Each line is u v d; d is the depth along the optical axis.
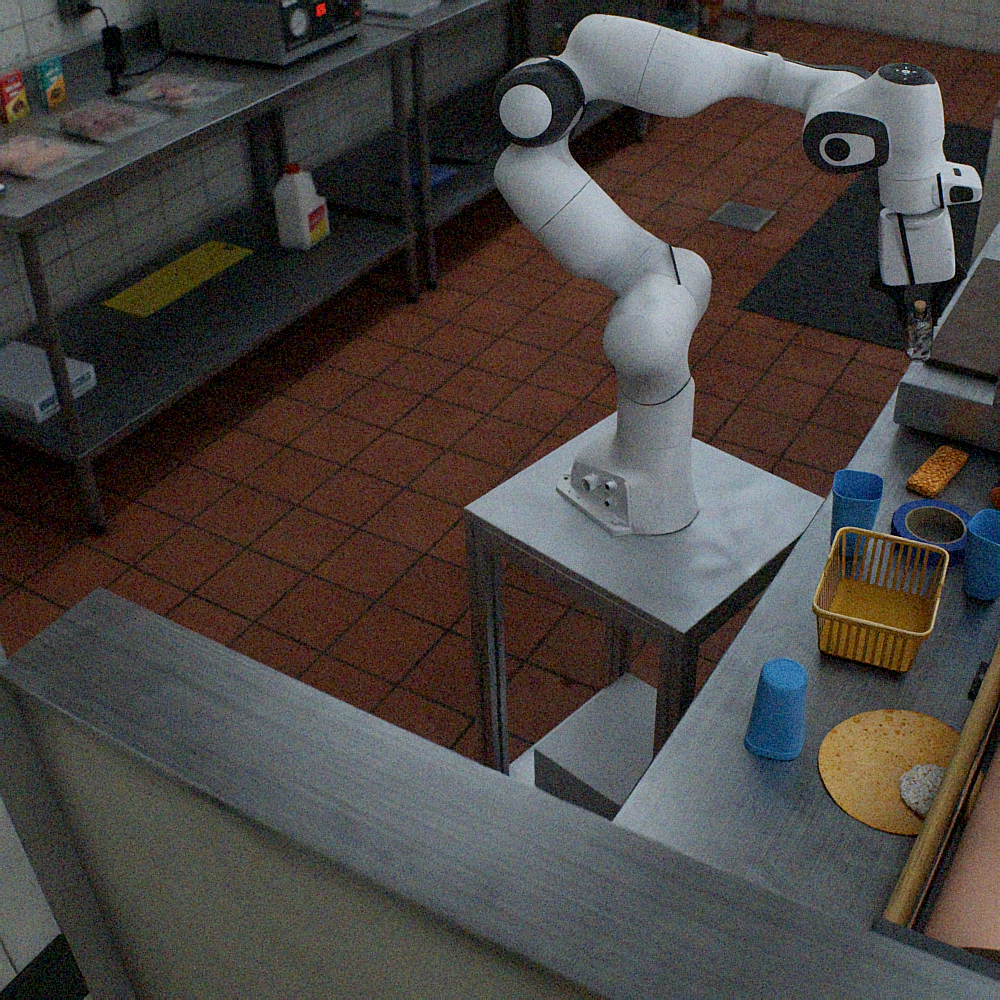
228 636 2.858
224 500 3.292
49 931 1.092
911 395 1.798
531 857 0.798
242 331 3.523
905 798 1.263
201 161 4.033
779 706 1.297
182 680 0.940
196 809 0.898
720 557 1.813
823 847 1.235
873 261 4.334
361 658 2.789
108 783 0.965
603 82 1.567
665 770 1.329
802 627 1.504
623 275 1.729
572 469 1.936
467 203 4.249
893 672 1.435
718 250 4.437
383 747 0.880
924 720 1.365
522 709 2.648
